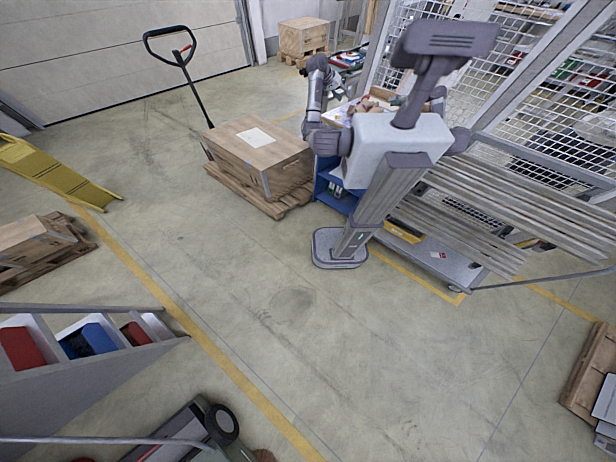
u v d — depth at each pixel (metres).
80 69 2.540
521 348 1.528
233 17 3.080
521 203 1.020
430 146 0.629
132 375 1.299
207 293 1.683
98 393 1.145
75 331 1.030
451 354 1.499
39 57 2.292
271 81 3.498
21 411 0.745
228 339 1.518
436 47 0.440
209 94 3.245
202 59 3.232
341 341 1.526
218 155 1.867
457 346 1.526
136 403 1.322
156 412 1.302
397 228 1.668
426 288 1.742
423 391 1.385
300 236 1.973
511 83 1.012
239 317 1.596
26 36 2.147
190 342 1.503
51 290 1.670
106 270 1.764
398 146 0.626
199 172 2.376
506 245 1.370
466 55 0.445
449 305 1.675
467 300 1.698
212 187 2.265
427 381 1.413
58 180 1.702
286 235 1.976
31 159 1.515
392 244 1.730
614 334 1.570
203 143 2.639
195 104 3.092
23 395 0.671
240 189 2.075
